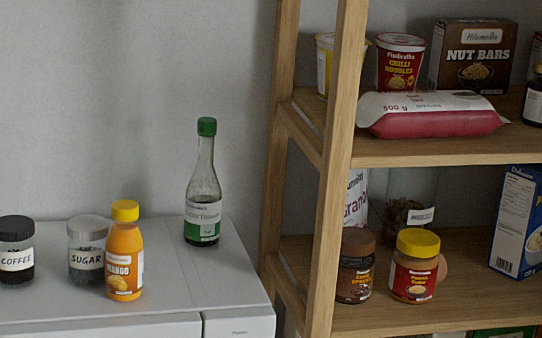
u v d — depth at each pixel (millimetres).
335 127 1313
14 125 1565
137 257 1361
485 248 1776
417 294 1543
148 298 1396
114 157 1634
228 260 1527
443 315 1533
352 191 1606
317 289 1416
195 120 1646
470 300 1586
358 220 1636
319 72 1564
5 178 1598
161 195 1687
